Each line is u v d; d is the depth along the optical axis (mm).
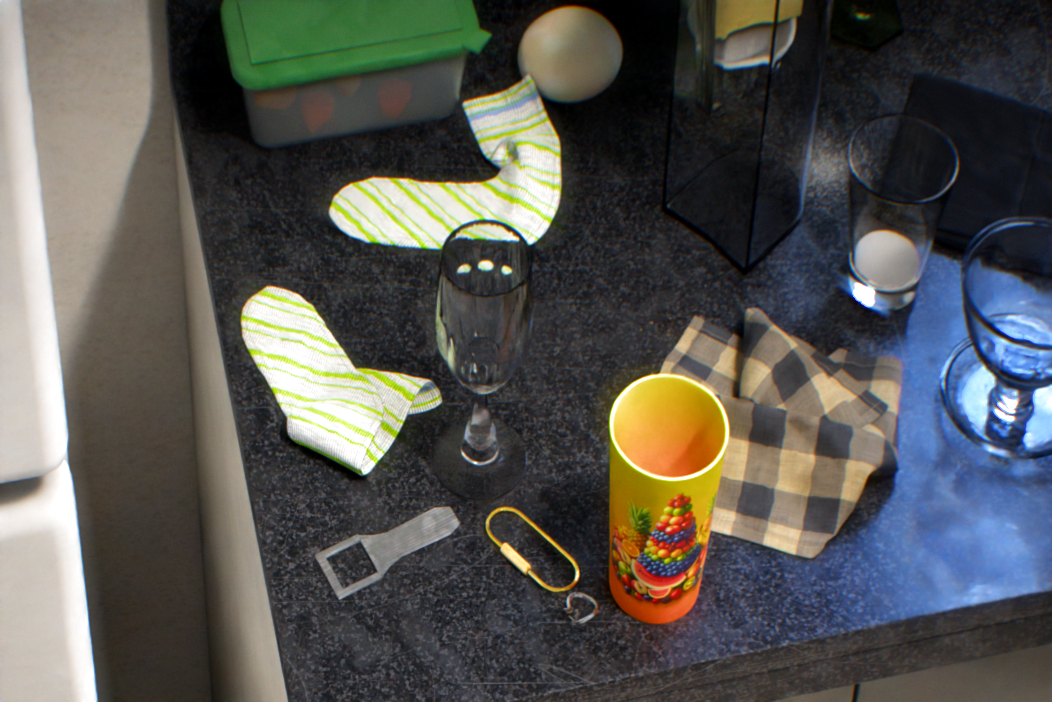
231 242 1985
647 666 1759
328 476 1854
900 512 1833
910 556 1811
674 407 1742
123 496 2408
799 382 1867
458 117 2061
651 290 1955
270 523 1830
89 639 1529
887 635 1786
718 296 1951
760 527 1824
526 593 1795
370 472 1856
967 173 2009
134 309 2266
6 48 1237
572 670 1758
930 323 1934
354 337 1929
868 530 1824
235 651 2197
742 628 1777
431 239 1980
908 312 1941
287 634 1776
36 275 1330
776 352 1871
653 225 1993
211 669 2548
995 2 2134
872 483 1848
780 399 1870
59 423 1404
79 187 2167
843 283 1958
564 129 2053
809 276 1962
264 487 1849
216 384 2035
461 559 1812
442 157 2036
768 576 1802
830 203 2005
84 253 2213
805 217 1997
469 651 1767
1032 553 1812
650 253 1976
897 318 1937
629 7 2133
